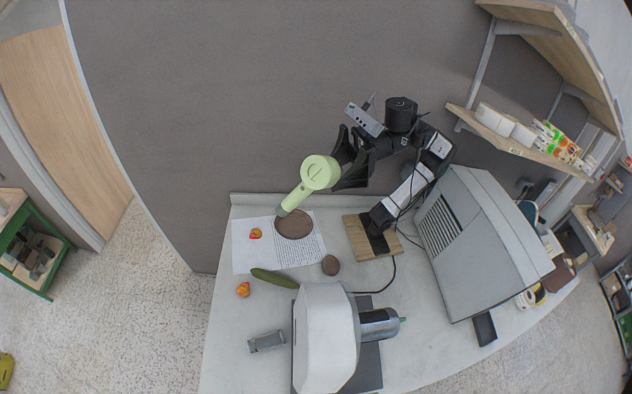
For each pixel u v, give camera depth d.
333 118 0.575
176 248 1.226
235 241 0.717
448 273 0.501
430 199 0.646
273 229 0.756
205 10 0.354
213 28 0.392
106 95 0.496
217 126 0.609
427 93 0.469
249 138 0.640
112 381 0.767
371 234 0.688
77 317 1.044
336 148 0.413
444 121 0.524
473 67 0.365
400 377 0.354
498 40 0.269
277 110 0.567
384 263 0.636
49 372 0.603
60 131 1.012
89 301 1.178
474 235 0.411
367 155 0.332
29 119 0.698
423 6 0.290
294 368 0.370
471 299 0.373
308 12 0.360
